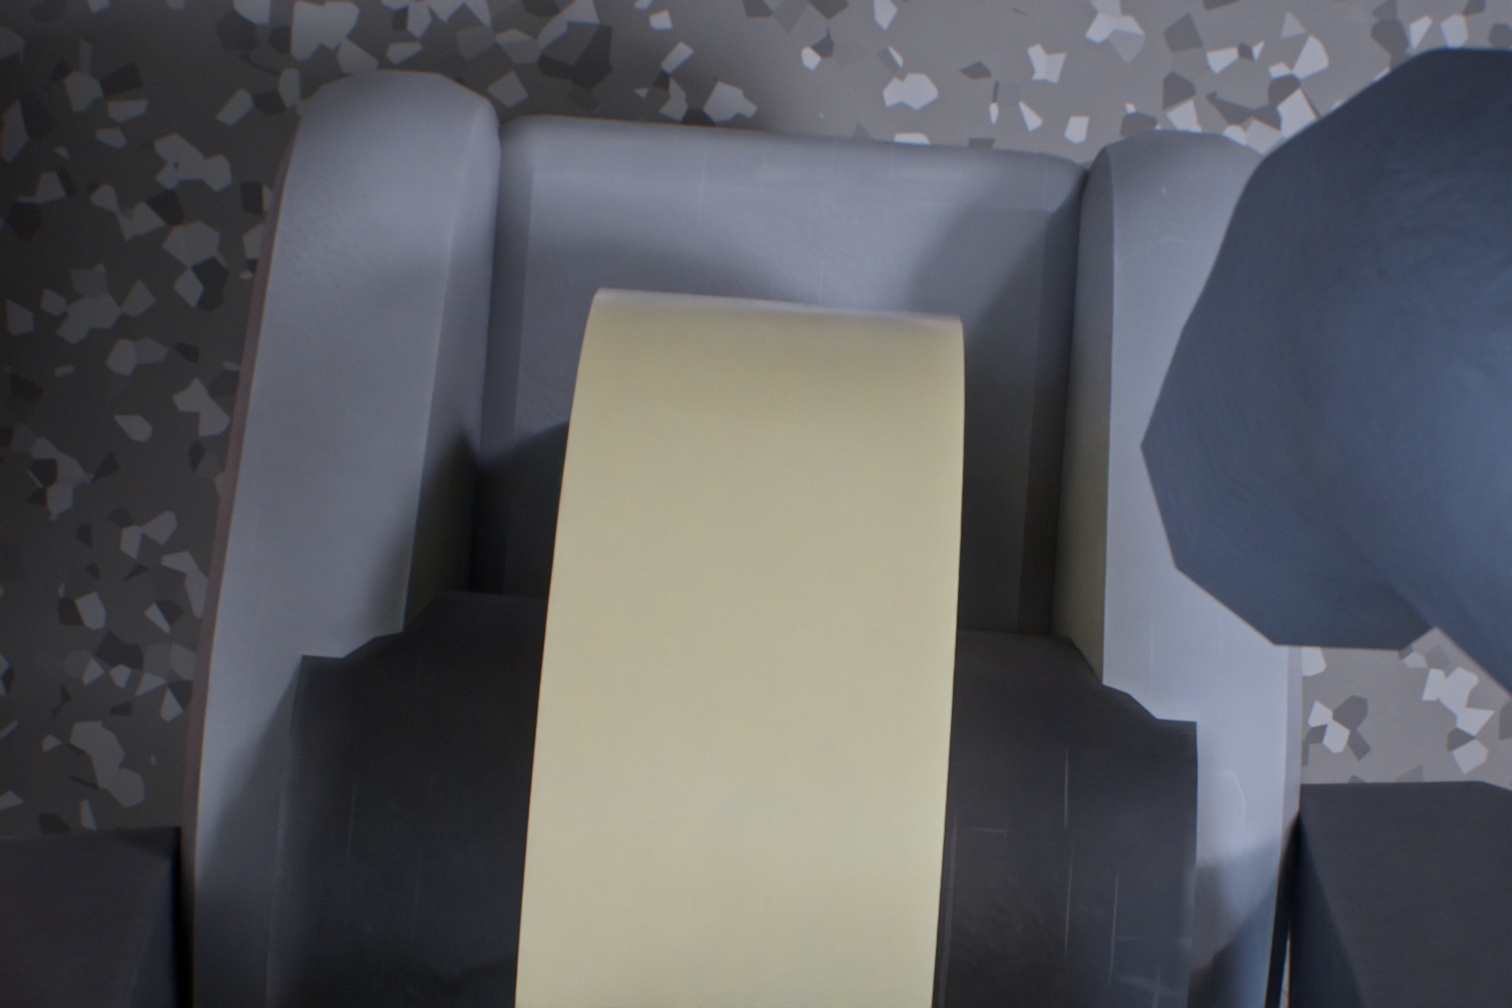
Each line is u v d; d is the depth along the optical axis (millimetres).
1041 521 235
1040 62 294
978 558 235
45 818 301
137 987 198
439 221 221
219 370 297
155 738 301
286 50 294
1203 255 222
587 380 197
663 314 205
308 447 212
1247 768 207
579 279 234
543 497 234
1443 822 208
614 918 185
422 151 224
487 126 233
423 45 294
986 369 235
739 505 191
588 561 189
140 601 299
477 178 227
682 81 294
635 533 190
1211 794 206
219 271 296
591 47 294
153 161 295
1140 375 218
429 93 229
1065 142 294
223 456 298
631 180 234
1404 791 212
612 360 199
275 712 206
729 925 185
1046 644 213
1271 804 207
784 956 185
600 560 189
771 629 188
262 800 205
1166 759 205
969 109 294
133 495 298
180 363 297
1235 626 210
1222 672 208
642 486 192
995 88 294
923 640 188
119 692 300
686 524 191
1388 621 67
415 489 212
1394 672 299
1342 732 299
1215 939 207
